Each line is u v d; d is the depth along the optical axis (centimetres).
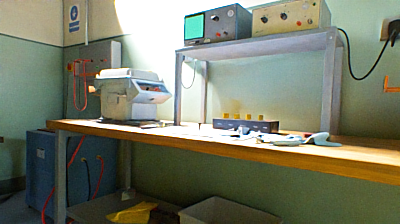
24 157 236.0
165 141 94.7
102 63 205.1
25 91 233.7
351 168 59.8
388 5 105.2
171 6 172.6
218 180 153.9
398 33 97.5
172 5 172.0
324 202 119.8
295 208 127.7
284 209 130.9
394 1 104.3
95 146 189.7
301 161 66.3
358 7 110.5
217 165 154.0
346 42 113.1
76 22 242.3
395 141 97.9
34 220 178.1
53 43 251.0
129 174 195.5
